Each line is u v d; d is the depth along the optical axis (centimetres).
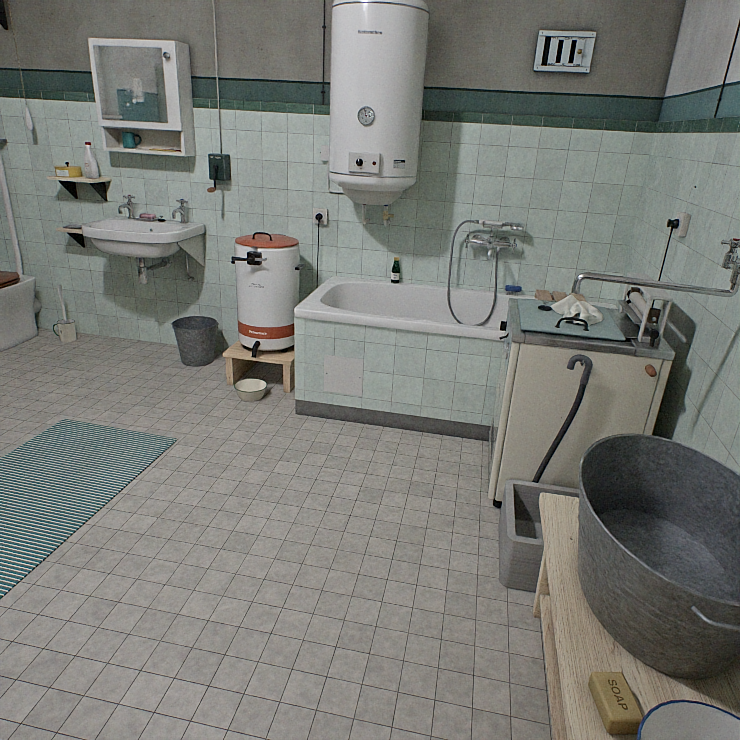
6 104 335.5
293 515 219.1
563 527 154.9
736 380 162.5
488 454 255.4
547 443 212.3
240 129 314.8
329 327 272.5
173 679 152.6
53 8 310.3
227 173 320.4
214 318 362.7
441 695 152.5
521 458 216.7
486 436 278.7
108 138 321.0
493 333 256.7
